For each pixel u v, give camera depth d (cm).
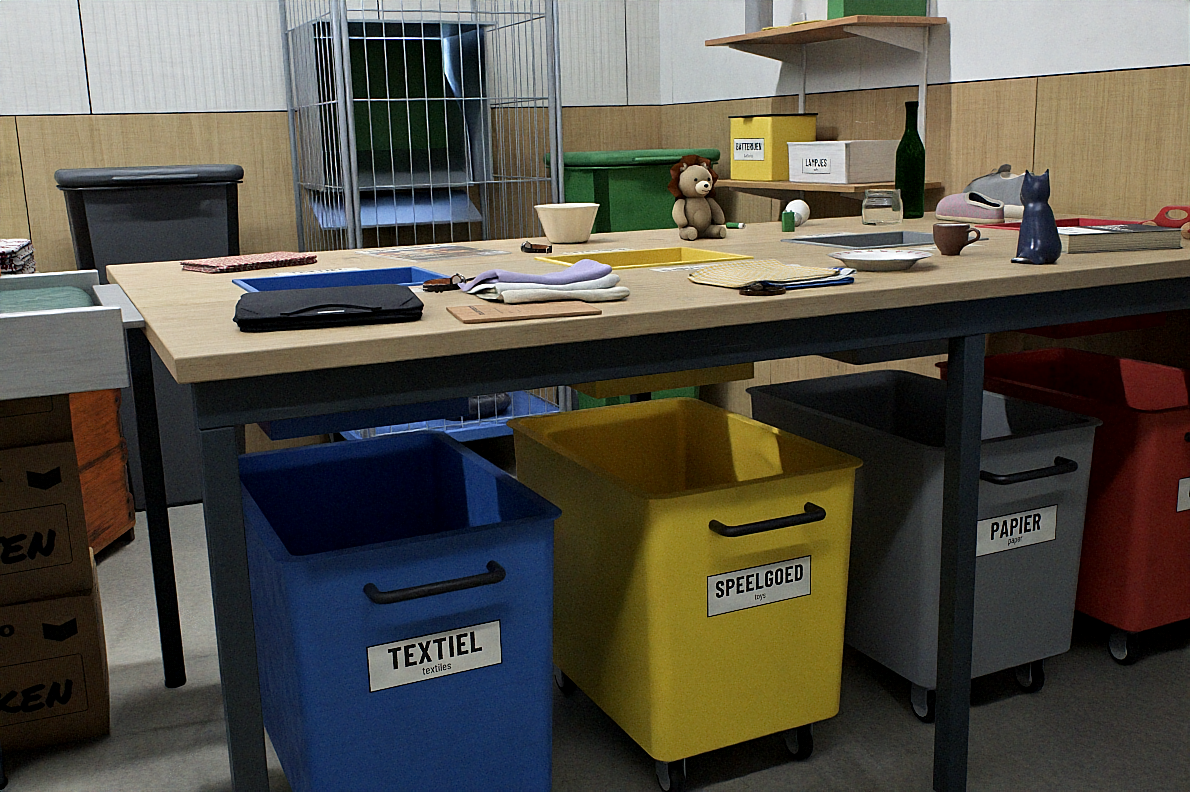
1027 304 183.9
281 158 423.7
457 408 193.5
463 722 175.0
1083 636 260.6
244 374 131.6
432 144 458.7
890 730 222.2
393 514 225.3
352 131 350.9
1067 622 227.7
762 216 426.1
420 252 238.7
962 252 213.3
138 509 369.3
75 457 219.9
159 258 354.2
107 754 221.6
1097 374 283.7
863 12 324.6
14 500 216.3
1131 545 233.9
